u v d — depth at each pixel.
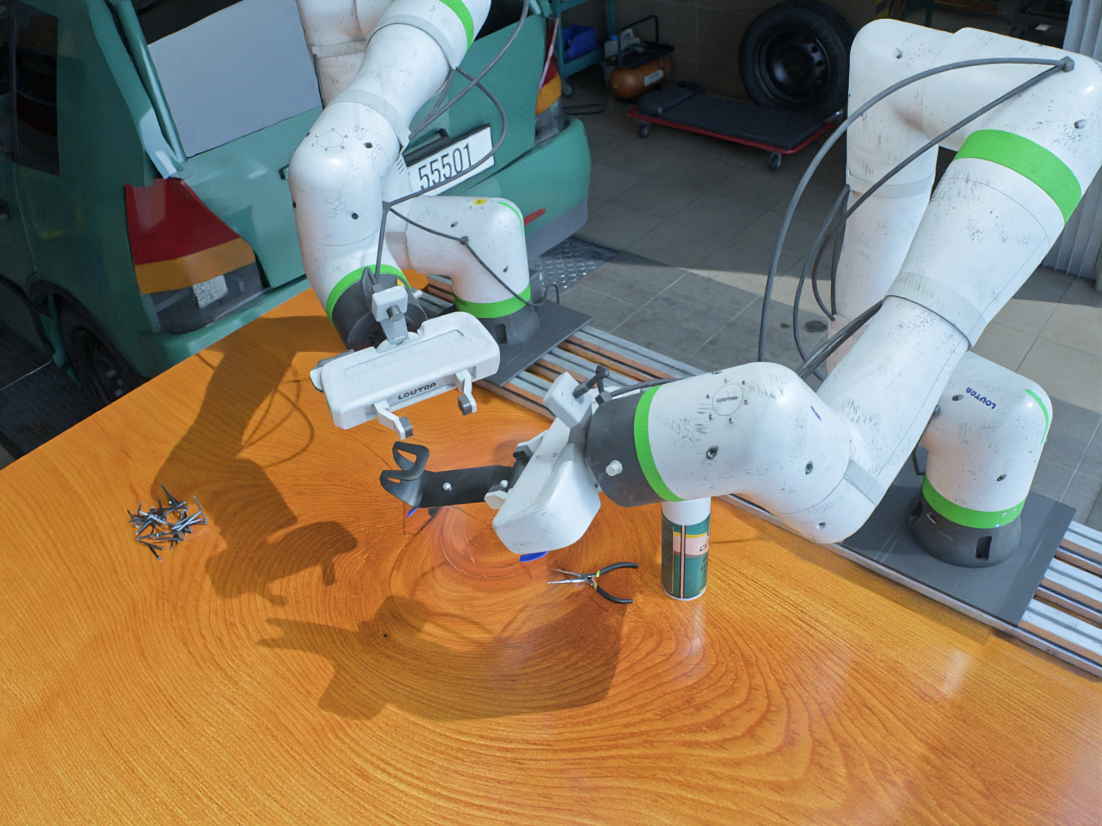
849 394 0.825
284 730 1.126
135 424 1.642
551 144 2.940
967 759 1.023
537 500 0.840
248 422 1.622
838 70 4.214
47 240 2.310
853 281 1.125
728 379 0.753
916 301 0.827
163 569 1.355
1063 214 0.821
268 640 1.240
